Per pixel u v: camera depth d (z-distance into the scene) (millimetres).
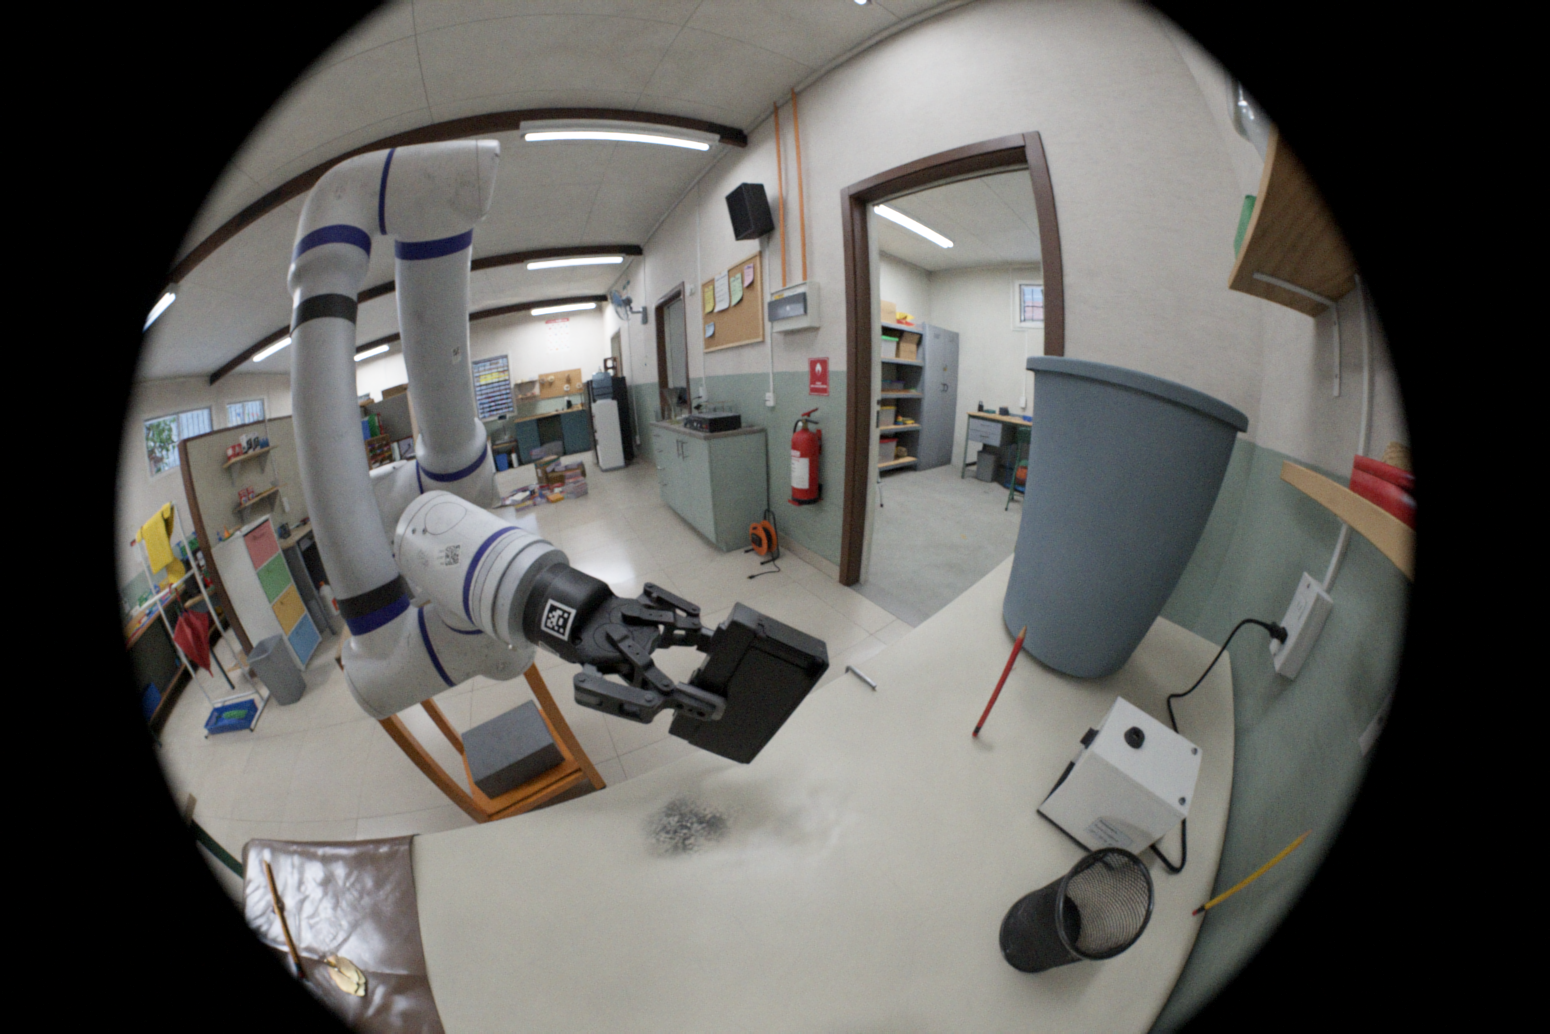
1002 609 550
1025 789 258
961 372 4094
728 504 2335
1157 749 155
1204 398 161
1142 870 82
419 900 112
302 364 130
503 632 234
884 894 196
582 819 260
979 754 314
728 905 196
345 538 196
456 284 306
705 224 2265
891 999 103
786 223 1596
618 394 4923
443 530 234
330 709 818
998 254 2764
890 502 3261
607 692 212
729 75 933
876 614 1769
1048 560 382
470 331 4854
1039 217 656
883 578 2078
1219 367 381
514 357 5561
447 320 332
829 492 1958
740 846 251
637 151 1599
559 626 237
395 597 249
